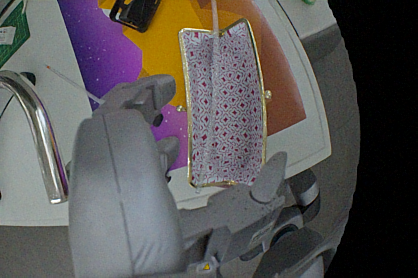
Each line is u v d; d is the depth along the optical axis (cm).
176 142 18.5
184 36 23.9
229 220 6.5
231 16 26.0
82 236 6.4
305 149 18.9
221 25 27.8
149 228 5.9
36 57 59.8
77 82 50.2
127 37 40.6
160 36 36.0
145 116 12.6
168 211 6.3
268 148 24.4
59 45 53.5
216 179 23.9
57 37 53.9
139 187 6.7
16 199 70.7
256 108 23.1
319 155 16.2
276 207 5.7
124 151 7.8
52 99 56.0
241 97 27.1
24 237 236.2
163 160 17.6
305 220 25.5
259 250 35.1
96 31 45.5
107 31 43.6
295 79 19.5
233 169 28.0
